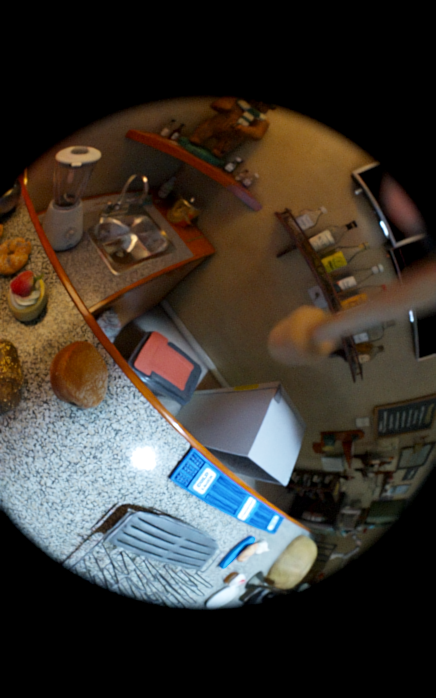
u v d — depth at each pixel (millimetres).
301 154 427
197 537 275
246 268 1011
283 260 858
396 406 815
